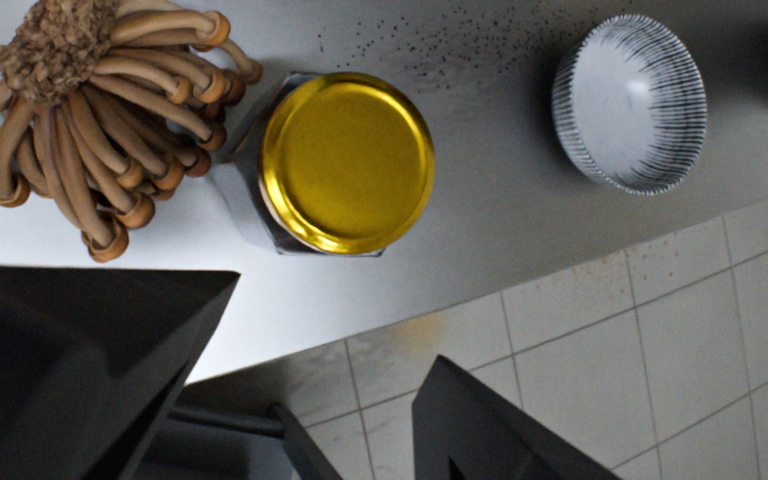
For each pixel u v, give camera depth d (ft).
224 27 0.814
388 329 3.835
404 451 3.787
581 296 4.390
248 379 3.495
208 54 1.030
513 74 1.246
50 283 0.179
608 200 1.303
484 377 4.042
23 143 0.773
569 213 1.262
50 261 0.908
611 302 4.484
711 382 4.786
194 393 3.377
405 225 0.751
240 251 1.016
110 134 0.745
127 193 0.749
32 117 0.747
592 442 4.306
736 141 1.470
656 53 1.286
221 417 3.003
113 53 0.742
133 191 0.819
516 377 4.136
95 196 0.876
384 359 3.805
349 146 0.734
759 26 1.549
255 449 3.000
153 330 0.184
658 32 1.235
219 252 1.004
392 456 3.755
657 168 1.265
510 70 1.245
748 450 4.889
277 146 0.702
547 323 4.263
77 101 0.714
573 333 4.332
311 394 3.617
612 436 4.375
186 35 0.834
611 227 1.299
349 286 1.078
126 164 0.720
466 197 1.179
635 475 4.422
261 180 0.707
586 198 1.282
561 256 1.245
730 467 4.795
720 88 1.467
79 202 0.734
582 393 4.313
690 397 4.688
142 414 0.232
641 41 1.278
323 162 0.721
